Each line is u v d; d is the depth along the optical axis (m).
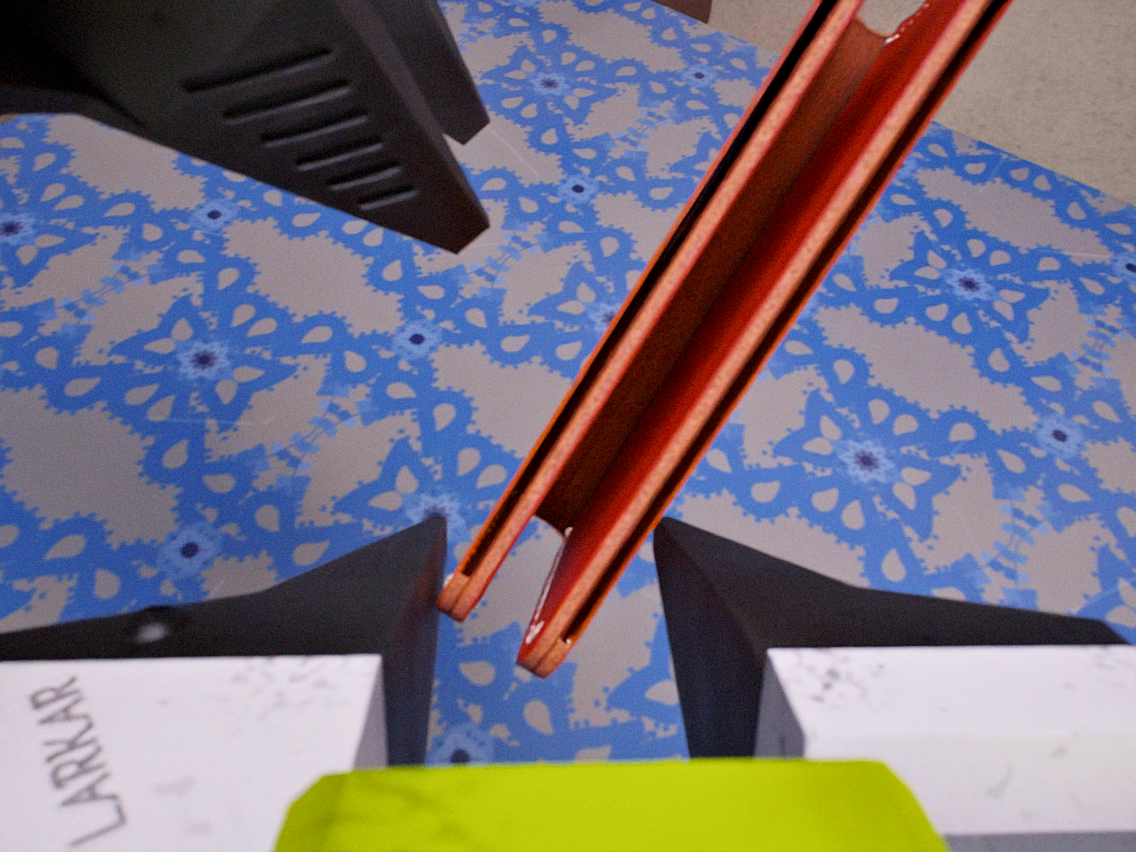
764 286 0.104
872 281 0.603
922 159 0.684
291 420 0.505
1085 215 0.658
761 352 0.107
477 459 0.498
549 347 0.550
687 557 0.109
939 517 0.497
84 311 0.541
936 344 0.573
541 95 0.699
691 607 0.107
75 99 0.080
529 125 0.676
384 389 0.522
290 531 0.465
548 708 0.420
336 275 0.573
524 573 0.460
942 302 0.595
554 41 0.743
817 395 0.542
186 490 0.475
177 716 0.065
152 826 0.055
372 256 0.585
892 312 0.587
